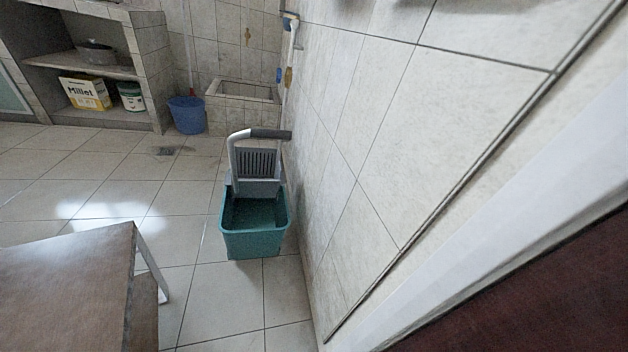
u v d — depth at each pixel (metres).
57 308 0.391
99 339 0.369
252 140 1.897
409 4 0.346
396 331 0.353
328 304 0.662
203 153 1.586
